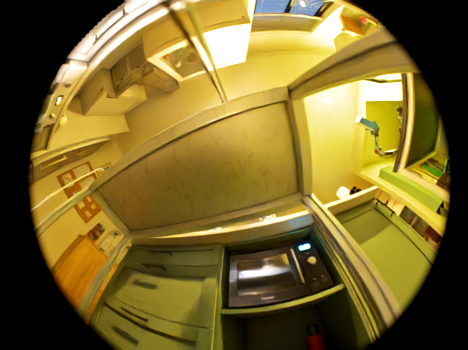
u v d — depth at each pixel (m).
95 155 1.334
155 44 0.519
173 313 0.303
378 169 1.861
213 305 0.340
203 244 0.660
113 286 0.378
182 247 0.655
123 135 1.828
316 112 1.784
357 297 0.213
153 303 0.334
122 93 0.839
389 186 1.339
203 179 0.379
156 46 0.523
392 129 1.764
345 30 0.454
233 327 0.360
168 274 0.487
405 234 0.263
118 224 0.457
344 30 0.463
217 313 0.319
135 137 1.879
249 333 0.447
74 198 0.256
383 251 0.288
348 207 0.569
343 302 0.264
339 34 0.672
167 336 0.209
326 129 1.920
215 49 0.786
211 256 0.577
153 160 0.342
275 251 0.571
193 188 0.394
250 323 0.511
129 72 0.657
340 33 0.646
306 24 0.672
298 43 1.068
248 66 1.459
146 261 0.569
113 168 0.307
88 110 0.657
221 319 0.311
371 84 1.072
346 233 0.209
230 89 1.634
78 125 0.618
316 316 0.433
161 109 1.701
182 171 0.364
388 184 1.386
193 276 0.472
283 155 0.349
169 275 0.487
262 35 0.914
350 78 0.083
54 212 0.149
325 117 1.816
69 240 0.634
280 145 0.335
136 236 0.482
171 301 0.358
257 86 1.616
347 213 0.555
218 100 1.709
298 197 0.387
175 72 0.964
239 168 0.365
